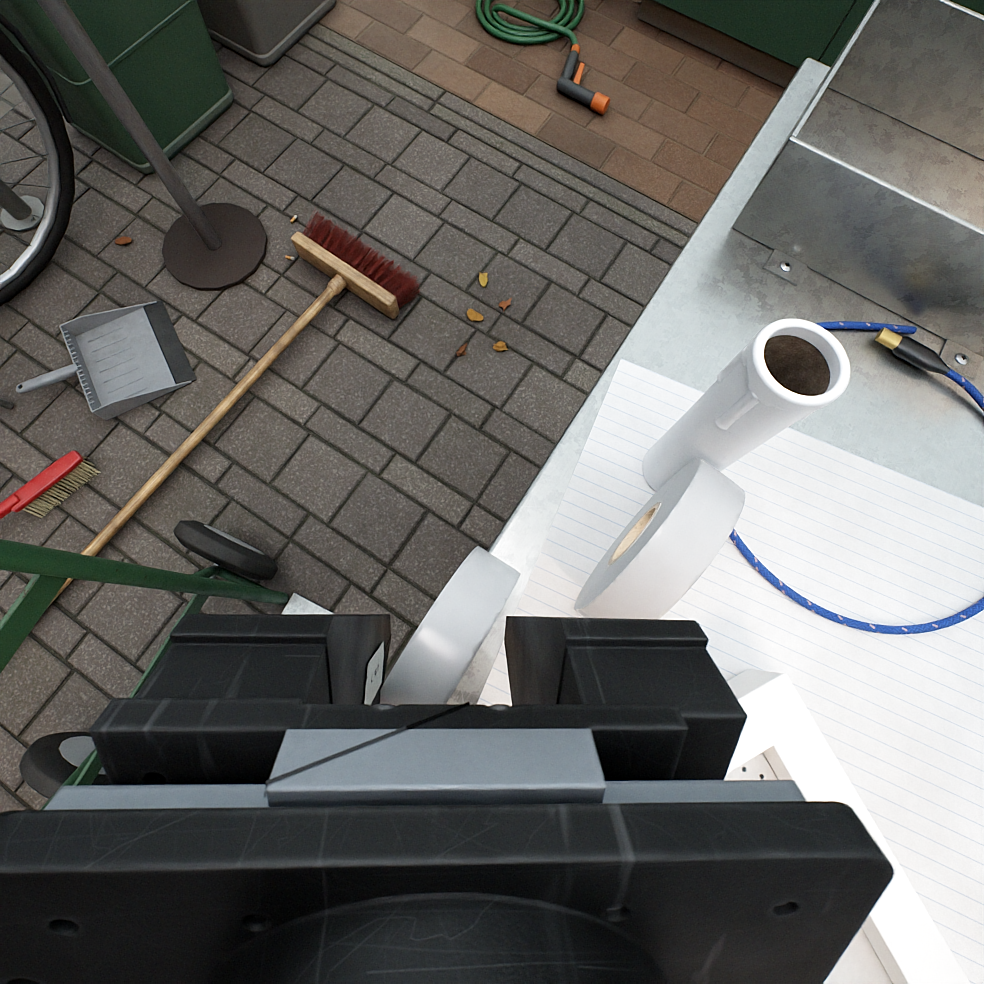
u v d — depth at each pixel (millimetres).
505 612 229
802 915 59
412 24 1524
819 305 277
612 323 1261
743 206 294
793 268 281
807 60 327
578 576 233
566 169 1392
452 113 1432
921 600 234
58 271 1262
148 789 63
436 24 1525
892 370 267
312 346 1222
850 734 218
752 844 55
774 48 1391
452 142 1405
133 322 1223
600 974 53
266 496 1121
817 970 65
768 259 283
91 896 52
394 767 61
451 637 153
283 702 69
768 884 56
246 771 68
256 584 998
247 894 53
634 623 90
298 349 1219
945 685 224
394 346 1230
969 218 295
